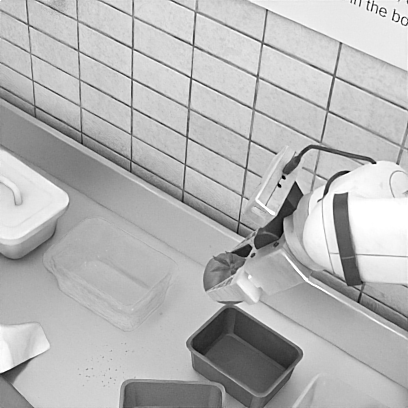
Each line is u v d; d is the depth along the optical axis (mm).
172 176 1334
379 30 971
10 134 1484
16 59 1417
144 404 1163
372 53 992
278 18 1054
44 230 1338
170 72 1216
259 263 889
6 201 1321
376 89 1022
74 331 1250
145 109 1290
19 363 1183
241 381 1207
